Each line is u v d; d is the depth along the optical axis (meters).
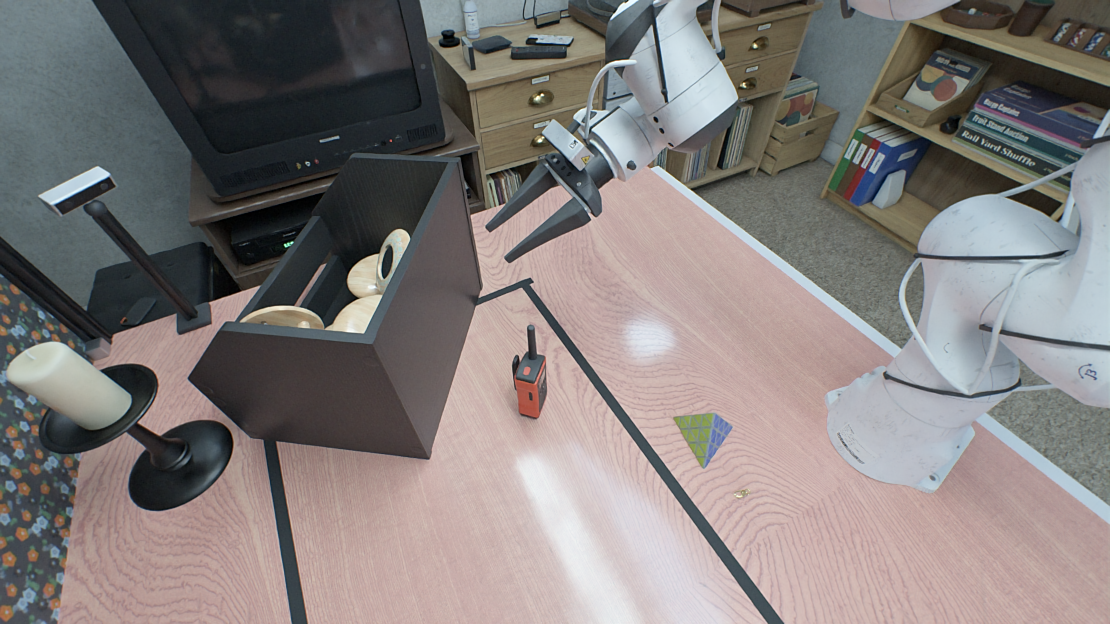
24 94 1.394
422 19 1.213
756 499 0.682
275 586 0.627
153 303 1.300
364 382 0.580
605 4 1.685
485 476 0.718
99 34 1.377
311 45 1.149
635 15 0.489
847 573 0.616
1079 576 0.605
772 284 0.965
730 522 0.662
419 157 0.768
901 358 0.611
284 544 0.662
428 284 0.674
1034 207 1.828
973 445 0.725
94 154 1.562
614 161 0.627
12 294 0.761
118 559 0.656
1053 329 0.432
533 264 1.028
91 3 1.329
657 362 0.846
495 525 0.670
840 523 0.657
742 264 1.007
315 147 1.310
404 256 0.609
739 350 0.858
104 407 0.593
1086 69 1.400
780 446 0.734
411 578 0.629
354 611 0.605
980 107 1.676
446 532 0.666
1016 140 1.616
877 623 0.579
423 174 0.782
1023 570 0.612
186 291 1.343
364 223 0.883
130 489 0.713
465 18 1.684
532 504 0.688
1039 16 1.525
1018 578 0.606
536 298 0.960
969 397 0.536
